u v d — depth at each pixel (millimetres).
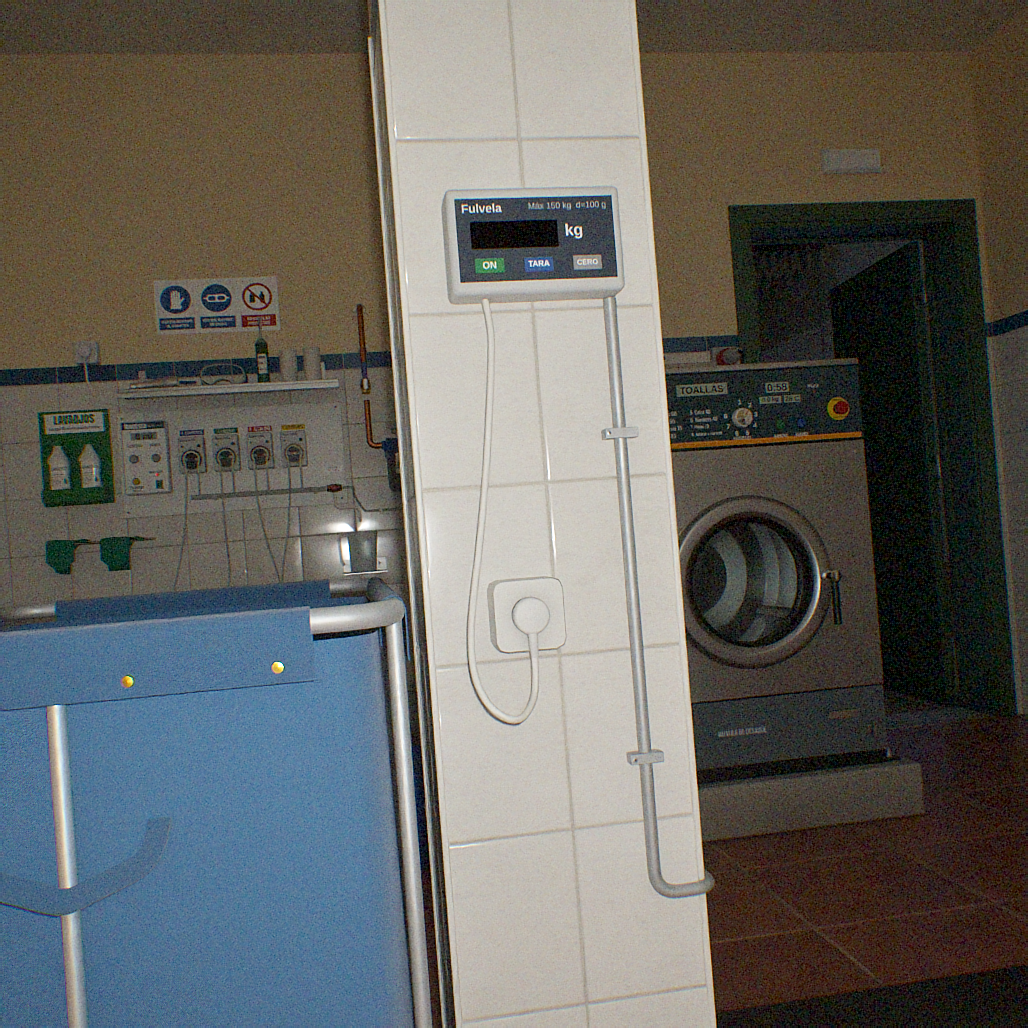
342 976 923
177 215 3835
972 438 4313
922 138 4311
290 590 1718
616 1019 1221
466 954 1196
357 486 3912
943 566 4561
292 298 3893
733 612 3490
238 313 3857
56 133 3776
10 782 886
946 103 4333
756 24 3961
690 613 2896
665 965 1232
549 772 1217
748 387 2987
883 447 4980
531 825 1212
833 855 2716
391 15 1211
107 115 3806
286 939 916
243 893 912
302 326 3896
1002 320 4263
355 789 930
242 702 918
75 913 873
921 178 4306
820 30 4051
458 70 1221
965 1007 1751
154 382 3672
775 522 2952
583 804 1222
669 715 1241
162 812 904
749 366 2988
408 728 985
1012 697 4297
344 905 925
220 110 3869
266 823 917
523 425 1223
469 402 1213
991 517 4303
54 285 3761
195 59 3860
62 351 3760
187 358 3827
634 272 1249
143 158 3822
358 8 3619
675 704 1243
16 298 3740
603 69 1249
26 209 3753
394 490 3933
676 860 1238
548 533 1225
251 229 3876
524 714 1108
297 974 917
